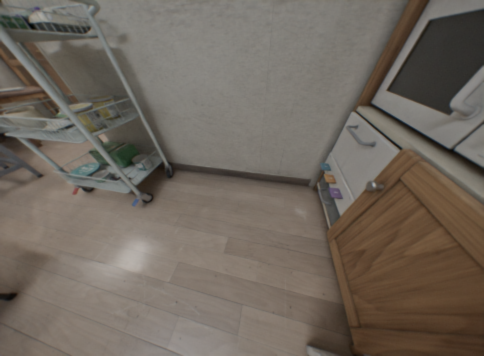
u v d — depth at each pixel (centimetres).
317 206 78.3
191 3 46.4
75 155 125.6
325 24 43.3
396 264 29.5
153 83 66.9
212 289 52.1
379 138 38.7
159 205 81.7
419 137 33.5
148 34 54.5
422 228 25.7
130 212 78.6
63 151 131.5
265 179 93.7
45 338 44.1
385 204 33.9
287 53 49.7
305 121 63.9
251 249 62.3
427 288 23.8
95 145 54.3
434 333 21.8
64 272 57.5
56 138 54.5
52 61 70.3
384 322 30.5
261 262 58.3
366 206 39.2
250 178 96.1
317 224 70.3
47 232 70.9
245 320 45.9
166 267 57.9
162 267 57.9
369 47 44.6
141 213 77.9
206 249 62.8
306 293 50.6
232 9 45.3
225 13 46.3
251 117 68.0
